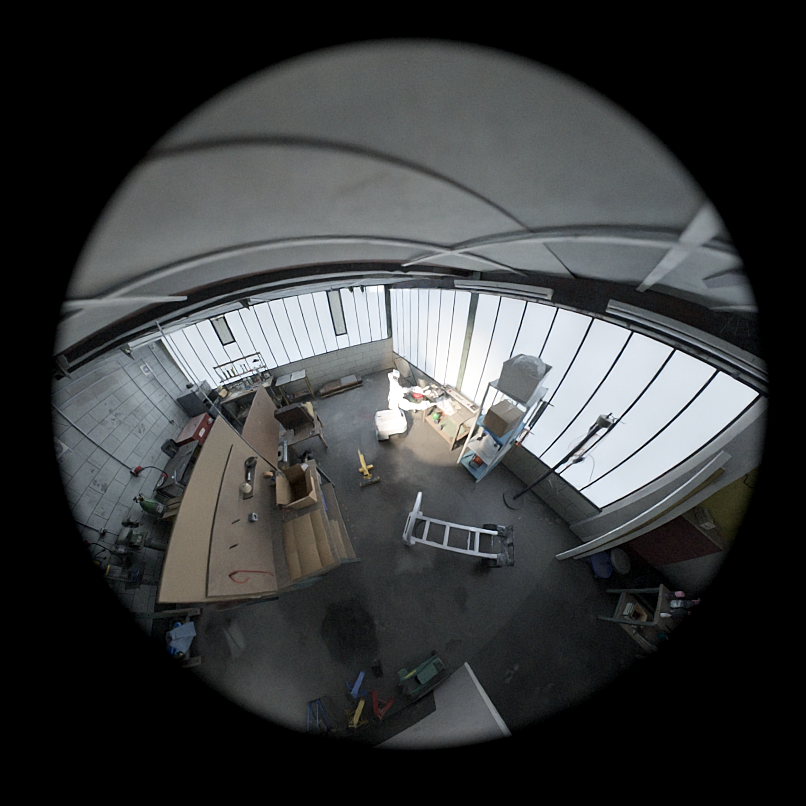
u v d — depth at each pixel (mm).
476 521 1811
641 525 638
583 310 988
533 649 569
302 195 214
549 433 1693
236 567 537
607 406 1060
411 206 336
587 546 995
